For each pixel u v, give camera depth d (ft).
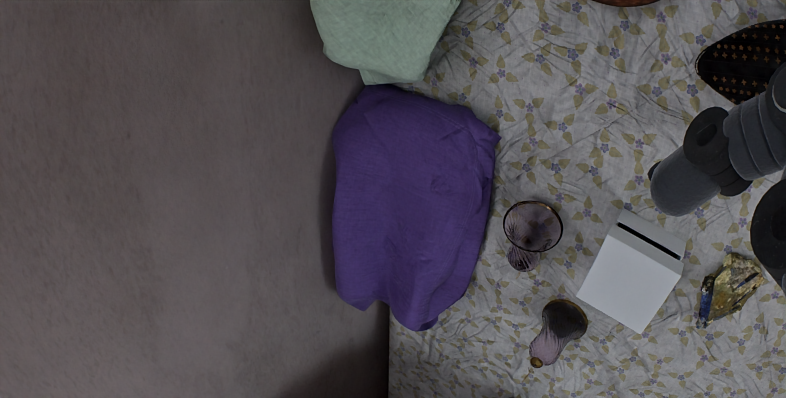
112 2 1.025
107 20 1.037
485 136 1.577
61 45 0.949
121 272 1.351
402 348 2.683
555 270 1.649
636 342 1.467
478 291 2.000
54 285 1.140
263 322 2.020
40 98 0.951
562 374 1.810
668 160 0.437
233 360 1.939
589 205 1.441
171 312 1.577
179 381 1.704
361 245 1.987
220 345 1.843
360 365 2.924
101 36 1.042
